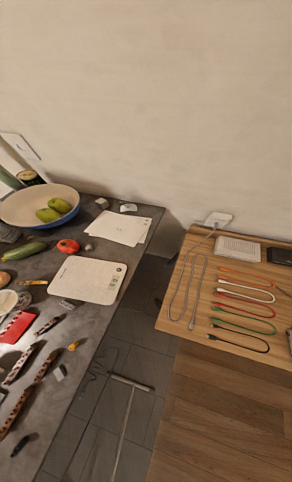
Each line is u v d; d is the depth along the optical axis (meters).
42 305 0.370
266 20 0.160
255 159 0.305
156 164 0.382
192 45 0.189
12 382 0.284
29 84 0.280
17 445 0.238
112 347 1.005
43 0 0.185
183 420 0.818
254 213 0.465
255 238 0.567
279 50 0.176
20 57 0.245
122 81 0.241
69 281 0.387
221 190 0.409
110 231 0.490
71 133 0.359
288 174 0.317
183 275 0.546
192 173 0.380
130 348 1.002
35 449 0.245
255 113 0.236
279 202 0.397
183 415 0.828
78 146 0.392
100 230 0.493
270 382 0.901
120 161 0.404
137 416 0.828
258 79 0.201
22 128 0.383
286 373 0.922
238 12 0.160
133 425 0.810
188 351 0.989
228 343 0.430
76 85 0.262
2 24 0.214
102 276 0.394
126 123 0.303
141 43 0.198
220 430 0.797
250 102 0.225
